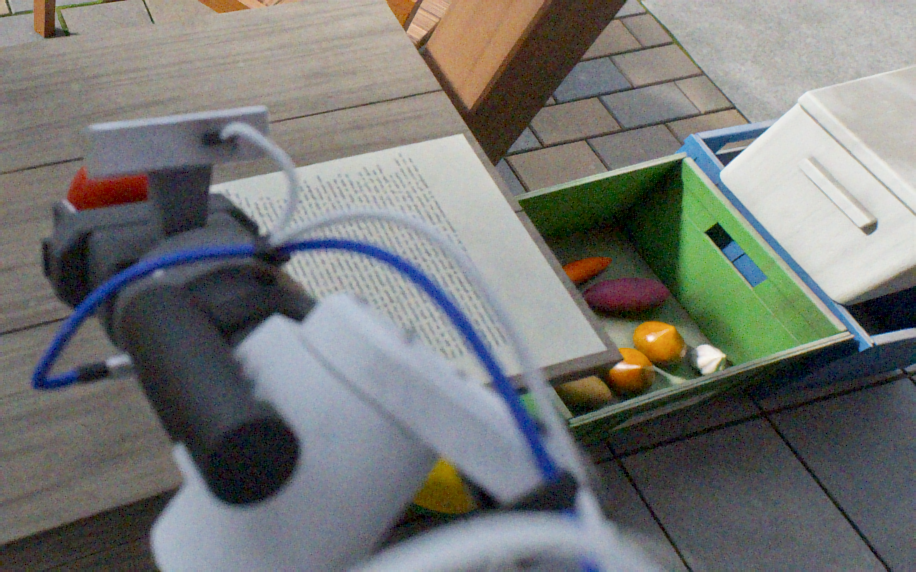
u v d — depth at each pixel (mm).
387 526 319
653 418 1527
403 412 301
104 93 877
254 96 900
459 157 886
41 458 664
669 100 2041
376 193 847
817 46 2202
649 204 1688
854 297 1432
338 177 852
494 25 921
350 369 308
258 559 309
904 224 1338
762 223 1525
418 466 310
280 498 309
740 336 1585
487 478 296
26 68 882
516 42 897
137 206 499
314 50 948
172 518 336
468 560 141
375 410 303
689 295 1656
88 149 427
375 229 823
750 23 2226
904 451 1612
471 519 1436
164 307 347
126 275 380
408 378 301
